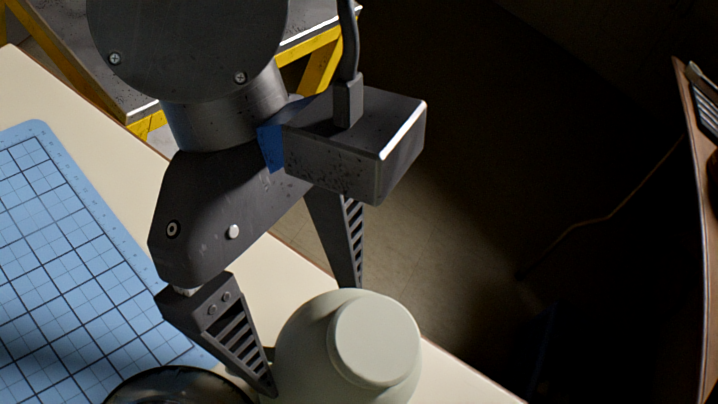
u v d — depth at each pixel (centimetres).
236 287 22.9
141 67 15.9
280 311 35.1
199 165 22.4
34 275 34.4
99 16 15.5
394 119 18.6
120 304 33.9
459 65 186.7
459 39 199.6
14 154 41.2
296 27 60.1
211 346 22.5
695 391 28.7
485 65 190.0
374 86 169.9
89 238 37.1
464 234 131.4
